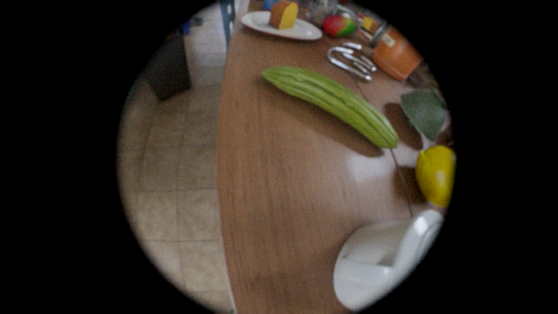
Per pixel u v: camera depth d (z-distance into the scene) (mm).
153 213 655
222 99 150
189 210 728
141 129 826
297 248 107
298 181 131
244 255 96
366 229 111
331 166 146
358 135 174
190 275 578
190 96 1040
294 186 128
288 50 226
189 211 726
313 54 240
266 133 144
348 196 136
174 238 639
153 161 772
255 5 351
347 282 83
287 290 91
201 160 864
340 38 338
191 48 1325
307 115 166
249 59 191
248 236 103
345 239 118
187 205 736
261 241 104
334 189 136
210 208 766
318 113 172
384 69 299
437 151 132
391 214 139
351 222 126
